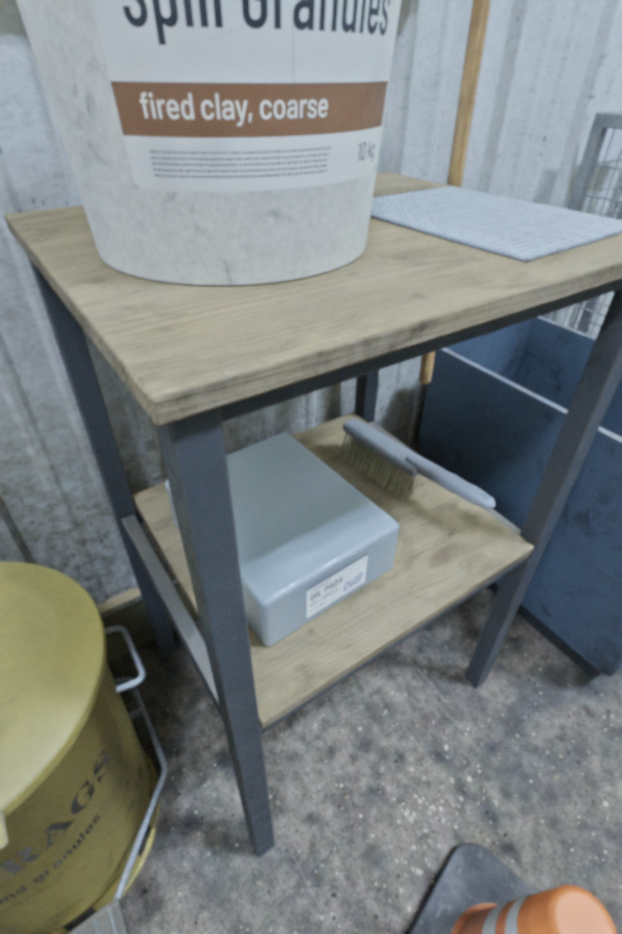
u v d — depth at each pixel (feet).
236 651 1.327
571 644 3.102
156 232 1.078
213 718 2.963
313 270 1.189
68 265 1.255
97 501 2.613
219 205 1.025
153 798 2.298
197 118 0.921
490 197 1.903
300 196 1.059
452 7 2.263
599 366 1.757
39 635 1.746
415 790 2.677
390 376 3.392
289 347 0.901
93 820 1.882
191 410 0.814
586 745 2.861
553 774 2.743
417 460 2.415
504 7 2.421
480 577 2.148
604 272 1.303
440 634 3.413
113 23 0.845
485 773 2.744
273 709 1.701
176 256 1.103
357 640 1.907
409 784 2.699
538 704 3.043
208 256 1.095
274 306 1.053
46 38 0.933
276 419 2.930
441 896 2.280
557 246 1.389
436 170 2.705
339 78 0.962
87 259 1.294
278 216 1.065
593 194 3.257
